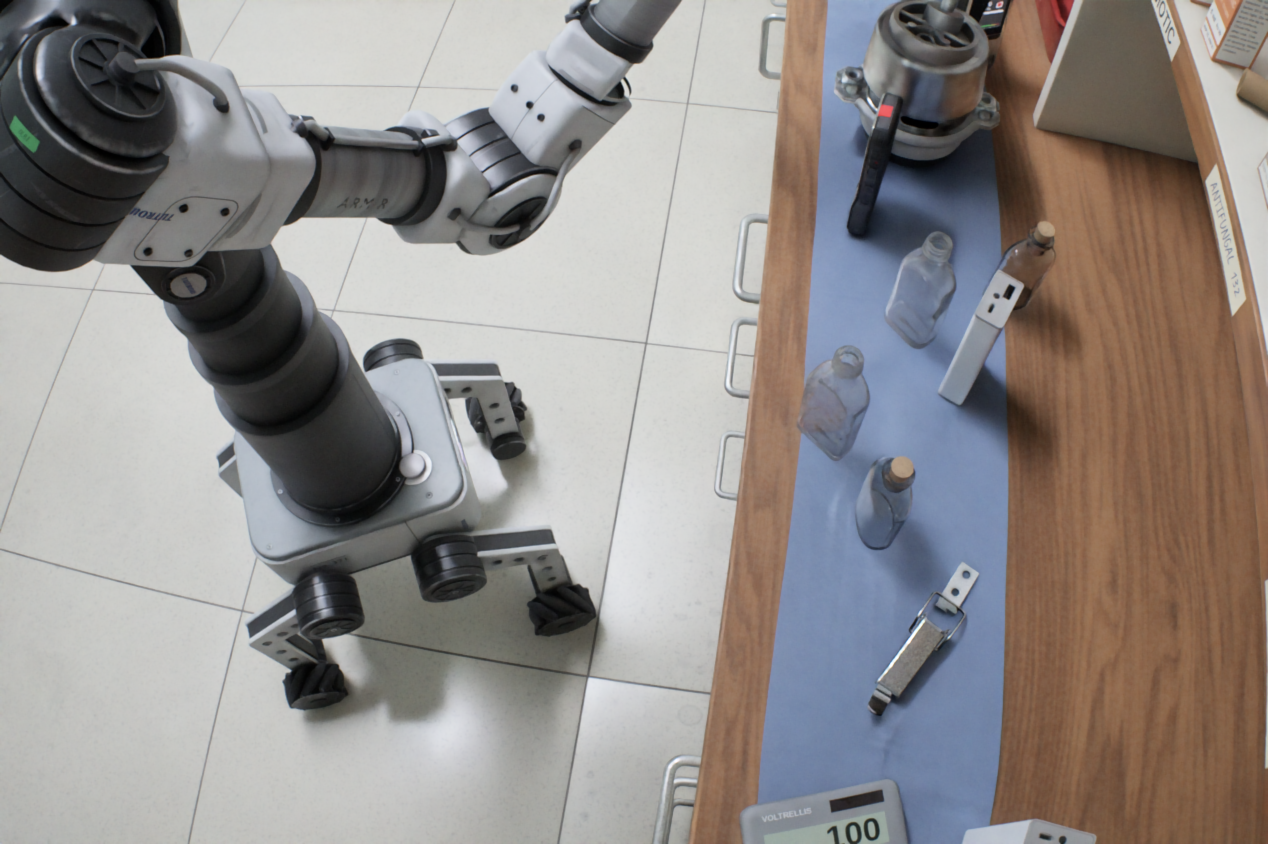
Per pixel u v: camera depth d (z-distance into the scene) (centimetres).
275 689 150.5
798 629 62.9
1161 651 60.3
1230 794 55.2
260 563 160.3
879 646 62.0
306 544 118.7
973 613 62.5
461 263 185.1
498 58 210.1
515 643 152.7
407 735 146.7
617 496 162.9
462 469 123.6
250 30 222.2
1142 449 67.1
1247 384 39.7
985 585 63.4
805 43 86.6
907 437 68.1
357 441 110.1
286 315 90.9
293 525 119.9
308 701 142.9
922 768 58.3
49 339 184.0
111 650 153.9
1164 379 69.5
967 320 72.4
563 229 187.4
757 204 188.0
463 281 183.3
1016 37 86.8
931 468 67.2
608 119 74.0
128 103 42.1
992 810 56.7
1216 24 45.8
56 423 174.8
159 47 50.8
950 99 70.1
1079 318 72.3
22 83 38.2
